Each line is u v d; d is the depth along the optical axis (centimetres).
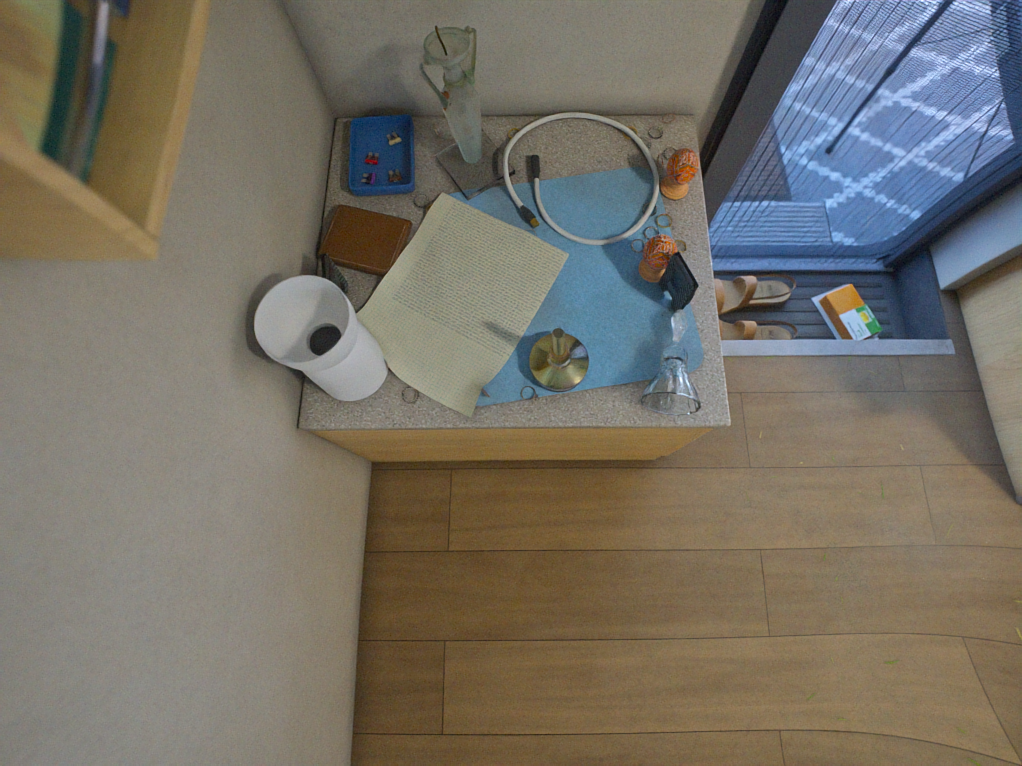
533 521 102.8
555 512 103.3
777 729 92.4
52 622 35.5
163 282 45.4
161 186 31.6
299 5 67.9
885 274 131.3
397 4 68.1
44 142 29.6
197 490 50.0
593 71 78.8
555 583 99.6
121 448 40.3
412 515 103.2
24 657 34.4
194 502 49.5
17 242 29.4
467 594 99.1
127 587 40.9
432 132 85.5
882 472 105.4
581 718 93.1
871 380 110.9
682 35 72.8
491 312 76.0
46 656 35.5
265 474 63.4
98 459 38.1
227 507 55.2
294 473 71.4
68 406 35.7
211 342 52.6
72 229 27.9
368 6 68.3
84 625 37.5
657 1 68.0
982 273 109.2
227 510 55.2
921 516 102.9
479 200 81.5
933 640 96.6
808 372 111.4
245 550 58.6
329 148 84.6
